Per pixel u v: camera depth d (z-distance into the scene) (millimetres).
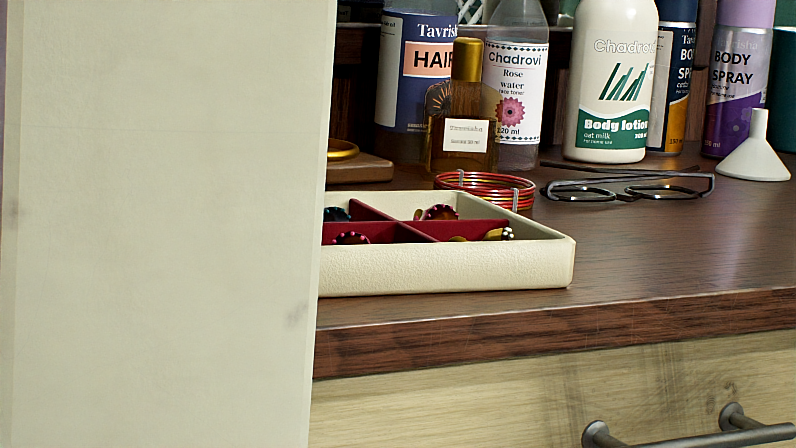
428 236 864
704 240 1024
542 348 837
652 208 1116
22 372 507
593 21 1256
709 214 1110
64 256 507
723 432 896
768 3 1318
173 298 529
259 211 539
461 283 843
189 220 526
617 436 897
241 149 531
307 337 559
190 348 536
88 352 517
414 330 793
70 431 520
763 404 951
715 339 920
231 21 519
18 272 500
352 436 805
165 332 530
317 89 541
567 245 865
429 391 824
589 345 853
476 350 815
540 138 1350
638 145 1291
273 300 549
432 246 832
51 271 505
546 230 891
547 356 859
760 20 1318
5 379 506
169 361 533
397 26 1184
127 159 511
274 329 551
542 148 1336
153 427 535
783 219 1112
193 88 517
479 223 916
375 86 1257
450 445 838
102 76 501
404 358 793
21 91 489
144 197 516
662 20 1319
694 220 1085
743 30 1318
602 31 1256
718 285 907
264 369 552
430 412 827
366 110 1257
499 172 1210
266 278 546
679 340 906
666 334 880
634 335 868
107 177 509
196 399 541
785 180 1267
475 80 1142
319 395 790
